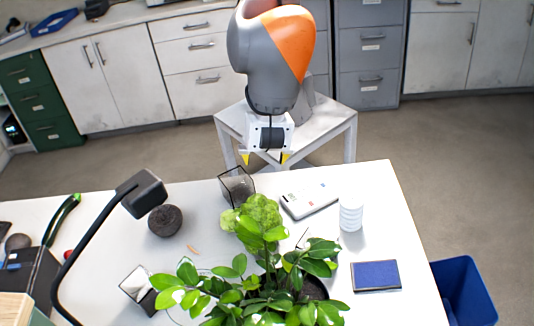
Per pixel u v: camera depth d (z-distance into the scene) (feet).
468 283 4.251
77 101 7.978
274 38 2.004
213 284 1.826
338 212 3.245
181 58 7.463
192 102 8.221
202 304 1.639
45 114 8.148
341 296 2.642
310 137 4.631
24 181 8.090
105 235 3.334
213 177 7.393
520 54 7.519
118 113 8.293
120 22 6.720
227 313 1.658
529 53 7.489
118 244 3.238
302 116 4.816
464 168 6.761
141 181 1.925
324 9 6.815
